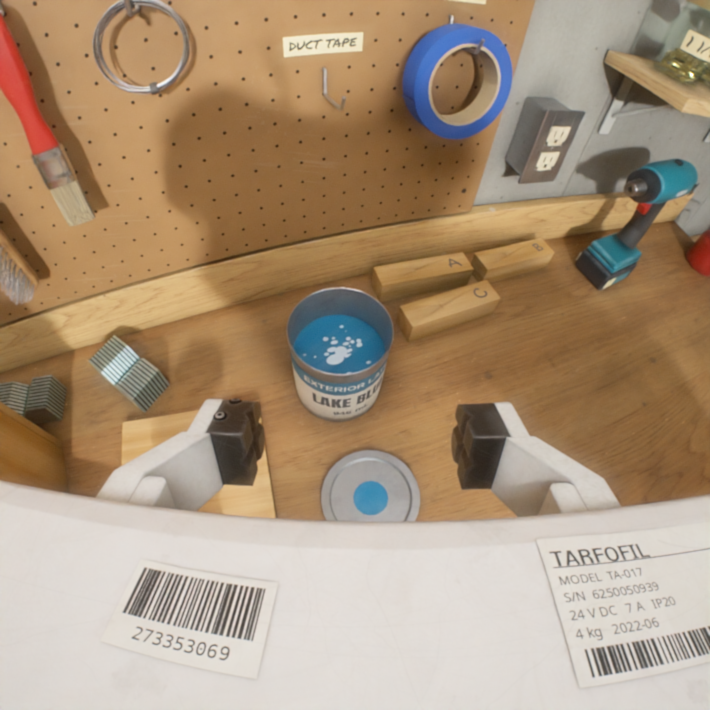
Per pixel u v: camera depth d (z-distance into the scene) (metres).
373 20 0.282
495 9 0.291
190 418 0.453
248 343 0.526
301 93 0.327
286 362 0.512
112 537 0.051
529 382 0.506
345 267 0.570
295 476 0.434
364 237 0.529
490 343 0.537
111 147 0.304
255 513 0.399
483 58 0.311
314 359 0.425
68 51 0.222
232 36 0.262
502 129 0.454
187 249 0.440
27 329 0.444
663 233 0.717
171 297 0.502
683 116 0.495
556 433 0.467
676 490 0.422
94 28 0.216
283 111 0.337
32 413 0.424
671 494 0.419
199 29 0.249
